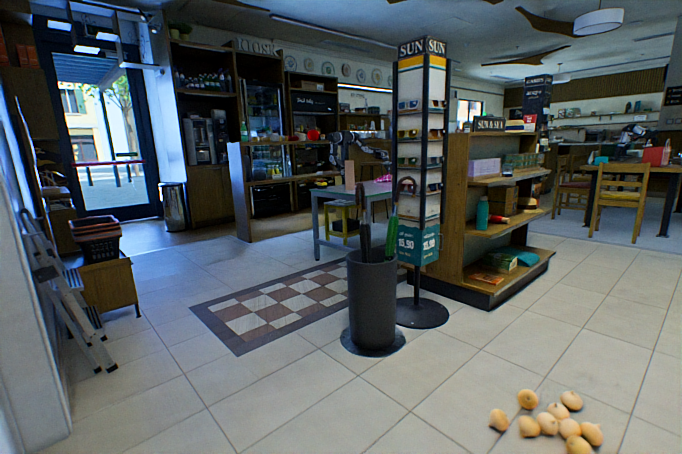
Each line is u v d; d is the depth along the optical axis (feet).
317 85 19.270
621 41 21.914
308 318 7.135
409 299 7.662
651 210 16.097
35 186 5.937
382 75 25.193
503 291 7.509
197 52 15.334
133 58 16.661
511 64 27.530
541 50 23.469
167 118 15.311
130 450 4.122
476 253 8.636
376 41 19.884
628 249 10.758
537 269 8.859
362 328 5.881
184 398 4.957
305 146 21.111
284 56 19.727
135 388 5.203
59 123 15.209
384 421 4.424
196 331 6.776
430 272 7.958
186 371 5.559
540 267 9.001
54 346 5.409
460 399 4.754
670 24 18.849
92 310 6.083
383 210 18.418
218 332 6.710
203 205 15.596
